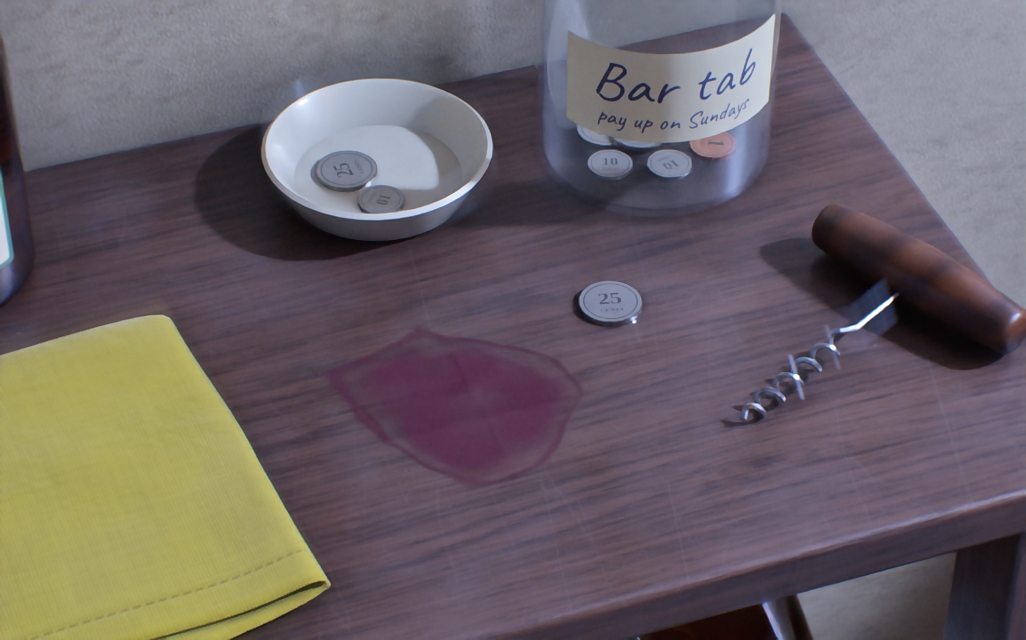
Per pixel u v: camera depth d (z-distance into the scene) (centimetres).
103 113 110.9
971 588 106.6
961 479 97.9
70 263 106.7
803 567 95.6
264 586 92.9
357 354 102.8
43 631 91.6
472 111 110.5
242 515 95.5
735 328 103.9
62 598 92.8
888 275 103.7
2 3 106.1
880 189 110.2
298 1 110.7
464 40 114.8
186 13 109.3
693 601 94.8
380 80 112.0
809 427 99.9
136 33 109.0
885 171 111.1
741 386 101.5
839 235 105.2
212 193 109.9
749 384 101.6
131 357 101.7
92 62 109.2
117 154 111.8
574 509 96.8
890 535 96.2
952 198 130.6
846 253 105.0
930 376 101.9
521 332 103.7
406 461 98.5
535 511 96.7
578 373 102.0
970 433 99.7
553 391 101.2
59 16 107.3
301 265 106.6
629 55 103.3
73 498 96.3
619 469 98.3
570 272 106.3
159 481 96.9
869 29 122.2
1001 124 128.7
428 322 104.2
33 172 110.9
